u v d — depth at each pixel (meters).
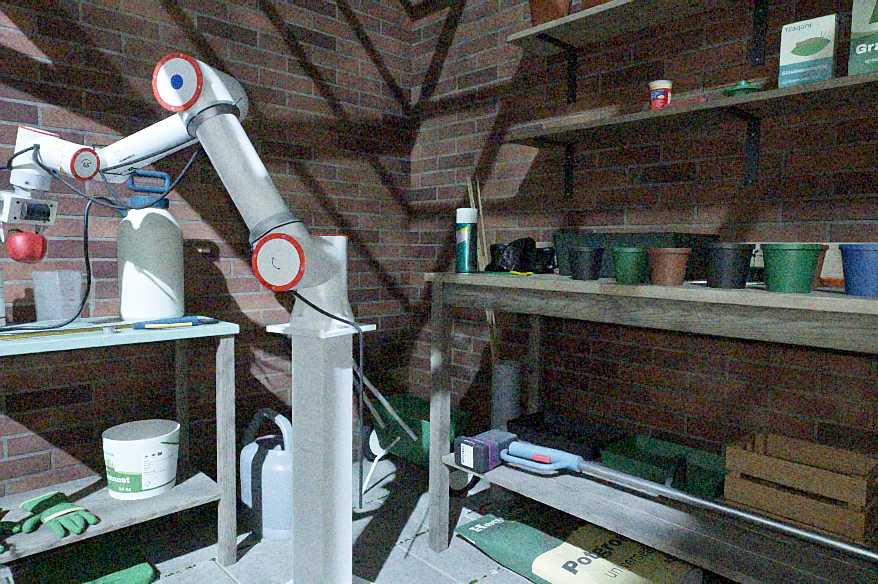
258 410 1.980
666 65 1.736
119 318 1.744
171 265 1.706
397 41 2.501
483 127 2.272
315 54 2.234
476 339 2.347
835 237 1.446
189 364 1.981
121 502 1.594
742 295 1.082
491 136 2.244
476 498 2.153
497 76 2.210
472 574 1.653
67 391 1.740
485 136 2.267
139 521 1.514
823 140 1.457
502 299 1.539
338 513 1.366
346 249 1.337
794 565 1.169
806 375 1.505
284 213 1.185
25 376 1.667
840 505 1.378
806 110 1.464
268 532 1.832
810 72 1.373
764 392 1.578
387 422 2.330
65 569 1.608
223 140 1.185
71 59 1.694
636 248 1.335
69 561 1.648
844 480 1.256
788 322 1.052
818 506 1.293
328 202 2.315
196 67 1.169
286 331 1.297
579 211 1.973
